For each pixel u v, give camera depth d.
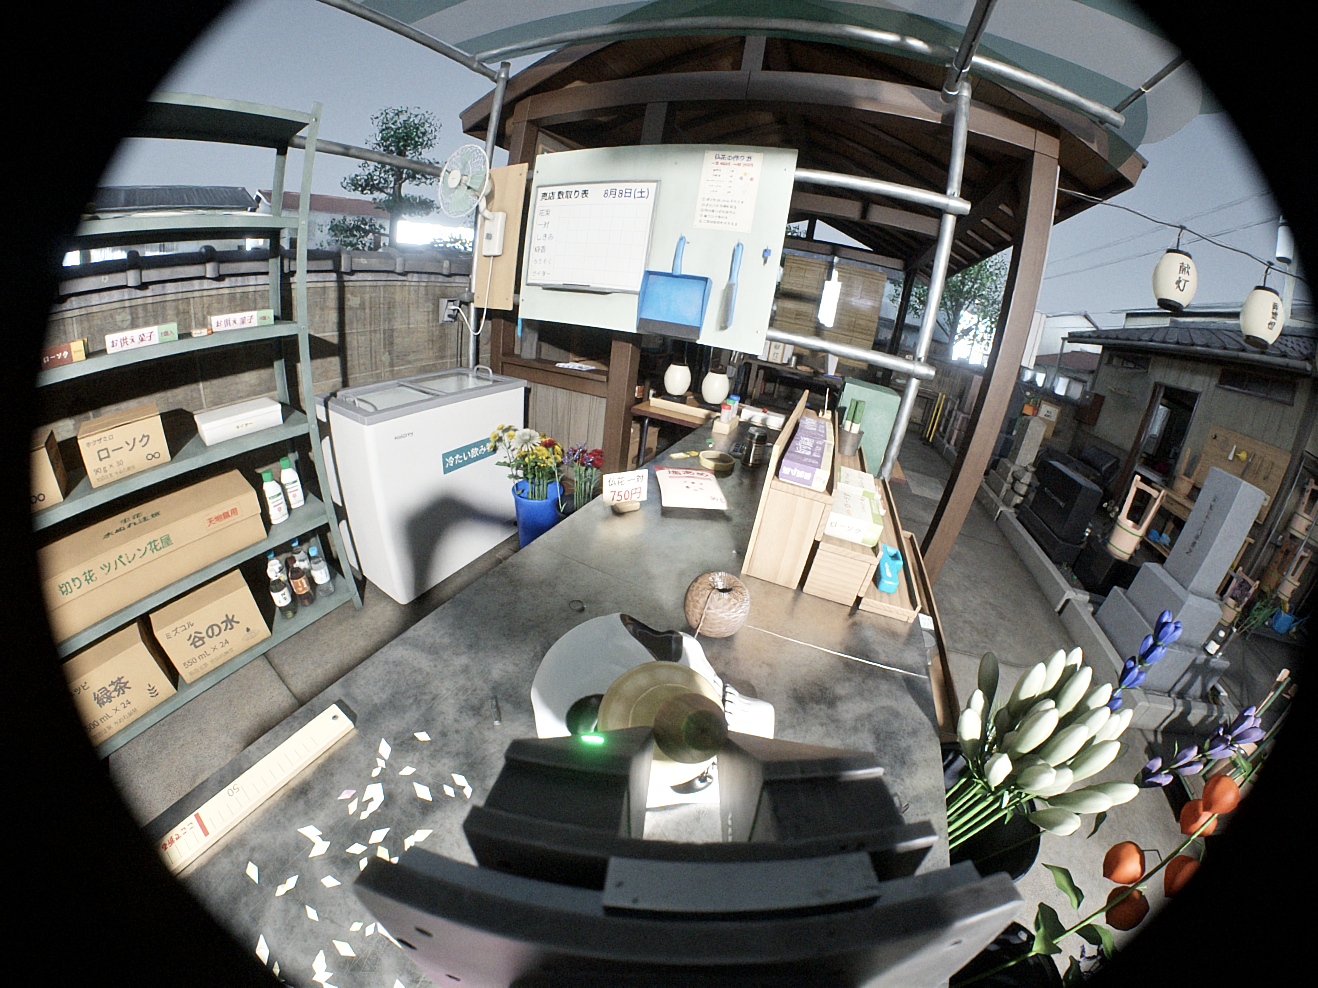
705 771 0.278
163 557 0.586
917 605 0.523
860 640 0.493
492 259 1.623
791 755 0.073
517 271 1.962
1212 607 0.949
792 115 1.978
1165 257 0.756
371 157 1.067
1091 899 0.466
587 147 2.056
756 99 1.232
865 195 2.956
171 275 0.589
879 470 1.194
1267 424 1.554
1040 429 3.124
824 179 1.101
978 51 0.681
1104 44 0.387
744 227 1.233
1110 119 0.589
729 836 0.088
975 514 3.250
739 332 1.363
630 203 1.326
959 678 1.431
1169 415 4.244
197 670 0.674
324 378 1.299
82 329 0.383
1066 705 0.287
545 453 1.614
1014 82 0.731
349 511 1.292
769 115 2.138
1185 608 1.012
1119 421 4.070
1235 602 1.646
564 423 2.101
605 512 0.719
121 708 0.401
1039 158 0.927
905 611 0.530
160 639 0.566
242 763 0.181
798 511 0.545
